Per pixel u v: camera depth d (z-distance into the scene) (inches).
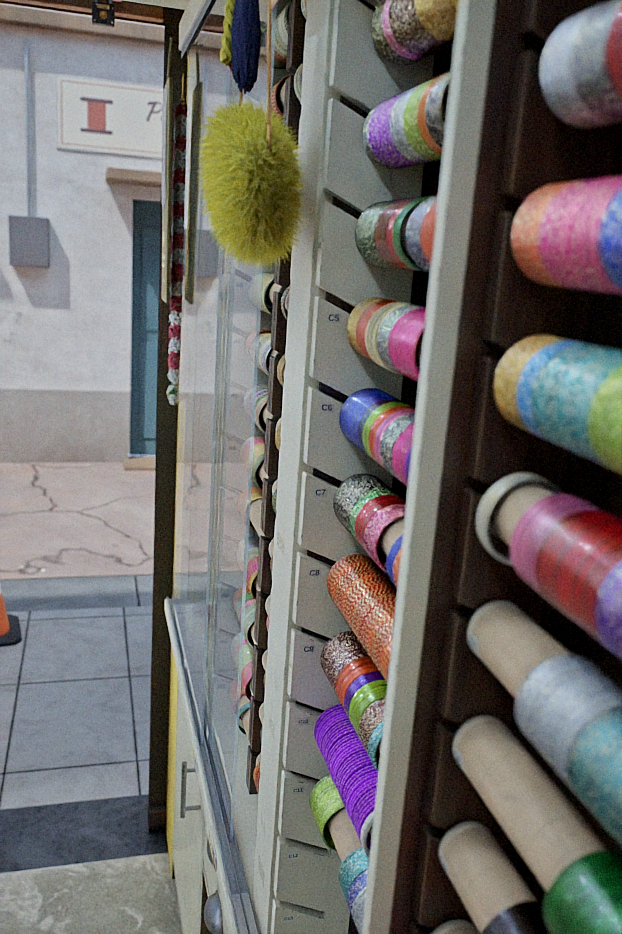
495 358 23.03
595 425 17.52
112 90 236.67
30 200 238.00
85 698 130.41
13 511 213.73
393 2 29.15
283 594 39.47
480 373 22.78
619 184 17.52
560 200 19.14
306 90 35.25
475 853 24.95
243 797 55.68
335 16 31.63
